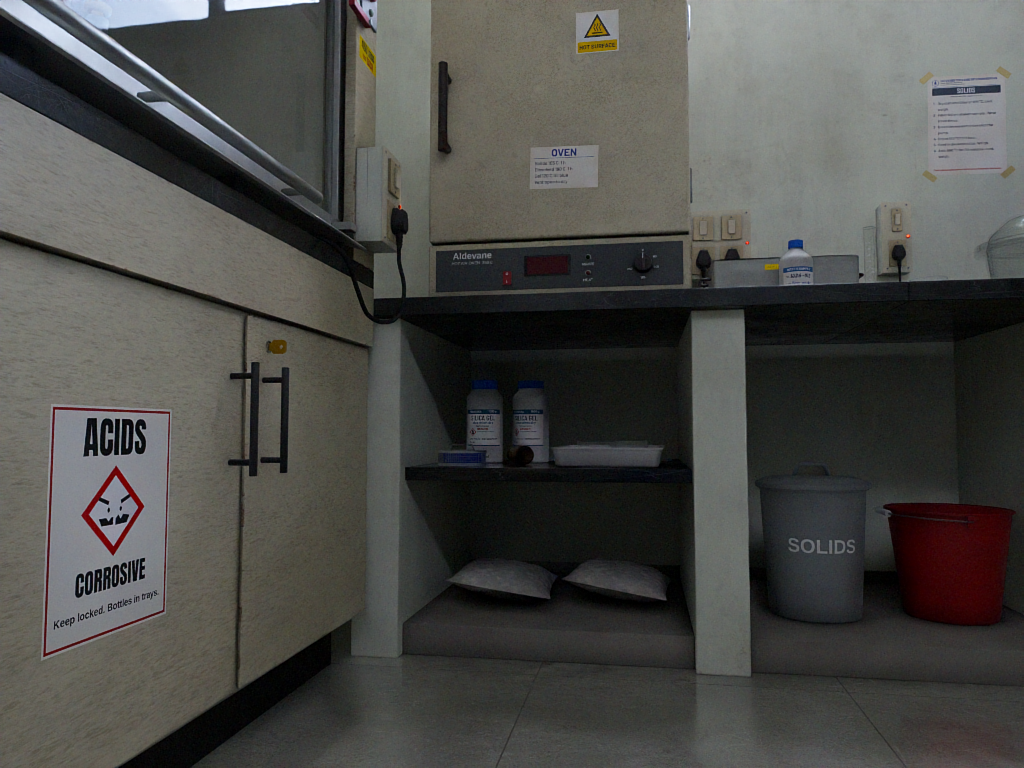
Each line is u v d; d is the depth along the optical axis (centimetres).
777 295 152.2
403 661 162.9
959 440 211.3
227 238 108.3
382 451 168.6
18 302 73.1
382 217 155.5
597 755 115.6
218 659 106.6
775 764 112.4
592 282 172.3
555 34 176.9
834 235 222.9
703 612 154.7
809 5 228.2
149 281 93.8
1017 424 178.4
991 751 117.0
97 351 83.6
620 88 173.5
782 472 221.2
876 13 224.7
